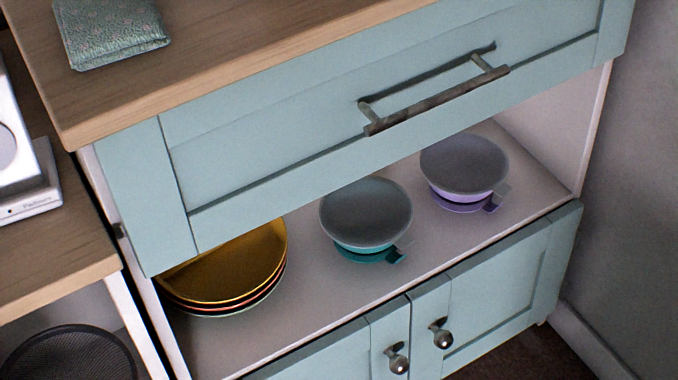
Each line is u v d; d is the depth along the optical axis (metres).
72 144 0.568
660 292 1.080
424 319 1.079
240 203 0.728
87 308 1.273
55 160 0.738
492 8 0.737
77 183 0.716
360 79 0.716
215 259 1.024
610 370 1.264
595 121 1.023
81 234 0.674
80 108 0.574
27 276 0.646
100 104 0.576
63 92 0.588
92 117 0.567
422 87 0.770
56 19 0.642
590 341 1.286
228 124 0.666
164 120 0.617
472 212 1.111
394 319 1.032
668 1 0.845
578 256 1.239
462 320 1.165
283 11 0.642
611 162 1.065
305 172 0.748
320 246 1.083
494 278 1.114
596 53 0.883
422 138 0.810
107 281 0.690
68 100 0.581
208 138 0.664
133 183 0.642
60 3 0.642
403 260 1.061
